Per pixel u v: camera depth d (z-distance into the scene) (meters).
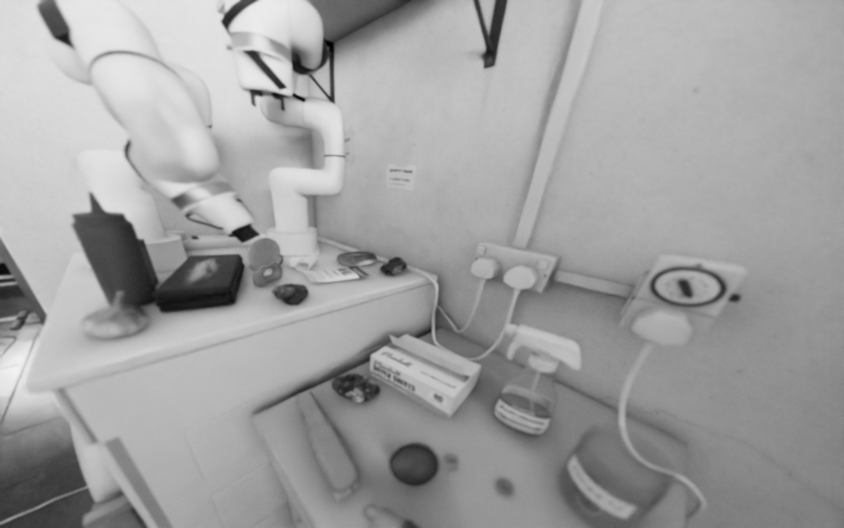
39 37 0.522
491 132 0.504
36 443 0.969
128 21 0.319
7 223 0.579
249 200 0.873
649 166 0.369
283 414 0.409
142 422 0.324
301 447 0.360
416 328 0.663
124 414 0.308
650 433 0.420
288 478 0.322
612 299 0.439
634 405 0.456
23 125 0.547
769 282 0.323
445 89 0.546
